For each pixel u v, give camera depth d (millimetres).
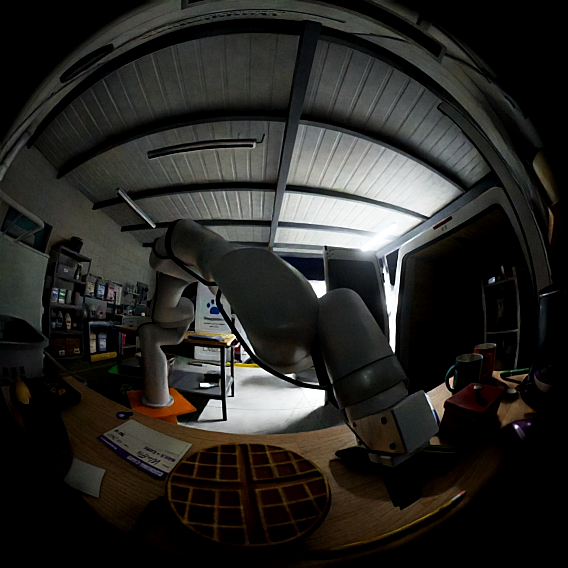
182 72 613
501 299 561
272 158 1810
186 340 1415
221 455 133
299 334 128
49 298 997
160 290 432
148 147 1362
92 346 1777
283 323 122
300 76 650
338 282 1934
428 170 1465
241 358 3562
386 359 121
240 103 1067
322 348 171
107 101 533
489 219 716
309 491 75
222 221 3224
